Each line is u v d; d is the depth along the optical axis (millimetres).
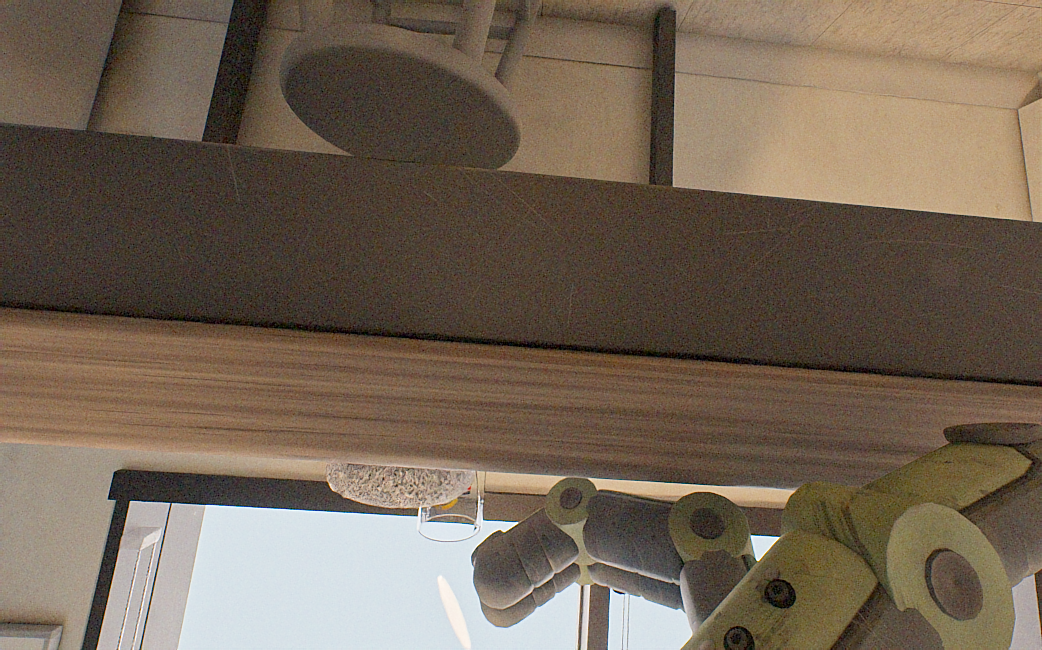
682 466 75
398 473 203
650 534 82
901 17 774
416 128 499
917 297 109
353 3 815
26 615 618
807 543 51
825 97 848
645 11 805
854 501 53
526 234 106
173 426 71
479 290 103
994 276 112
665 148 739
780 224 111
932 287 110
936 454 60
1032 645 714
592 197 109
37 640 602
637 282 106
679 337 104
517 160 785
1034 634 712
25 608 619
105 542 642
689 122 820
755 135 824
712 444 76
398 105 451
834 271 109
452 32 659
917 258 111
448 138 516
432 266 103
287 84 423
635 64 830
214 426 71
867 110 849
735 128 824
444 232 105
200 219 102
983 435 59
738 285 107
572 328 103
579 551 93
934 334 108
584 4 799
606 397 76
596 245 107
